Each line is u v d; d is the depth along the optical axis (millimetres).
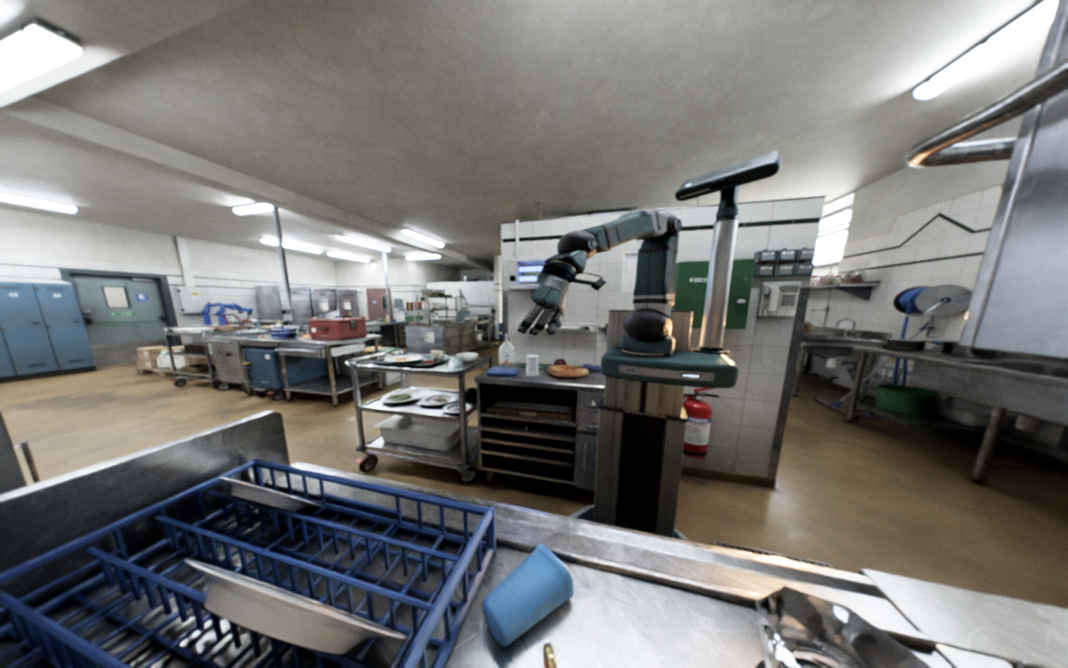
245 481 540
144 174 2889
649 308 744
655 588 366
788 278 1374
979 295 305
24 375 3827
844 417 2559
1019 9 1278
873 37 1411
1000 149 328
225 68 1595
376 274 8356
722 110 1941
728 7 1269
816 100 1846
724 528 1289
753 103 1873
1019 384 1438
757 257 1361
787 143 2338
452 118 2023
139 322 5162
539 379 1395
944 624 326
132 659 293
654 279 719
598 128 2138
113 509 393
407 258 7979
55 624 275
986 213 2140
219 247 6110
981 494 1519
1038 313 263
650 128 2138
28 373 3834
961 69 1528
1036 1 1244
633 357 716
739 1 1244
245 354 3014
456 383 3671
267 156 2540
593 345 1687
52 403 2929
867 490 1552
